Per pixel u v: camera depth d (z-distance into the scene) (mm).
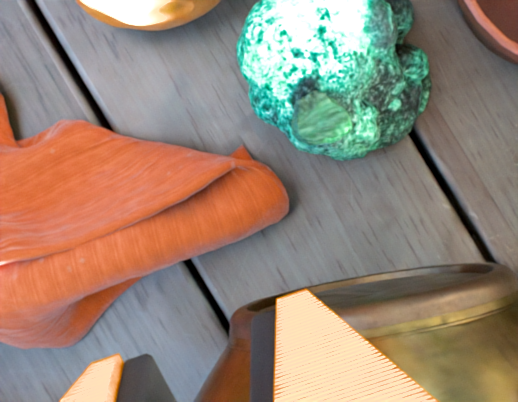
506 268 307
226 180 386
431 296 278
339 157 348
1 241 372
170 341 409
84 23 410
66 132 394
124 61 409
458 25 398
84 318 405
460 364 268
